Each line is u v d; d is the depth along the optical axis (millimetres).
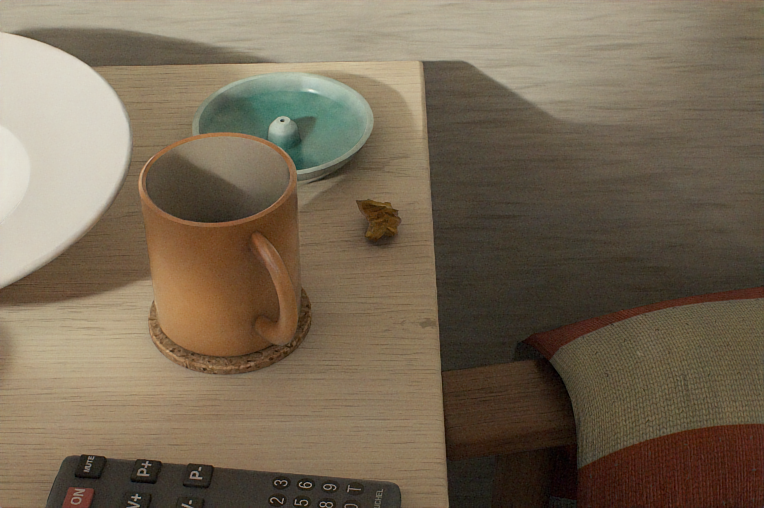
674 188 1296
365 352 956
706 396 1111
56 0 1190
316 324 974
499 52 1220
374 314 980
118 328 974
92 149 1013
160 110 1138
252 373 944
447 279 1349
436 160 1278
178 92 1154
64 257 1023
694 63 1228
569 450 1272
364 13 1199
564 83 1237
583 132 1264
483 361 1403
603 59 1225
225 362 943
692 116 1256
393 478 883
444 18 1203
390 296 992
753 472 1106
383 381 938
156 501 850
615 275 1348
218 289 911
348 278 1004
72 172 1002
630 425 1103
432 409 921
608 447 1103
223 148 950
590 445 1103
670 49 1220
